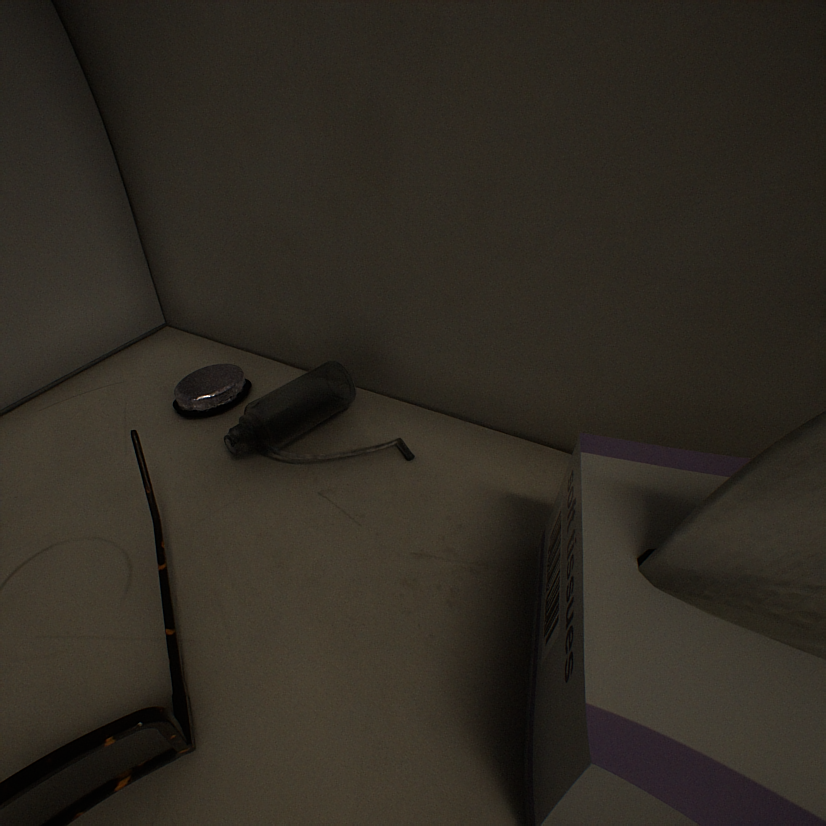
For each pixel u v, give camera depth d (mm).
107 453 299
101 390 357
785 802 99
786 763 103
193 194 327
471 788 153
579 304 224
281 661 190
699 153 178
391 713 172
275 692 181
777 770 102
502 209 220
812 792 100
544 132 194
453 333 272
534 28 184
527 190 209
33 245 322
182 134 302
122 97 314
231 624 204
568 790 111
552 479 256
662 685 109
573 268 217
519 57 188
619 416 244
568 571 151
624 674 111
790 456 108
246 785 158
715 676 112
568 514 169
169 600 201
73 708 181
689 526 123
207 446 298
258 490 265
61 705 182
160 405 337
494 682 178
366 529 238
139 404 339
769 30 166
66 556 238
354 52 219
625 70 177
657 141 180
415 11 200
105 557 236
